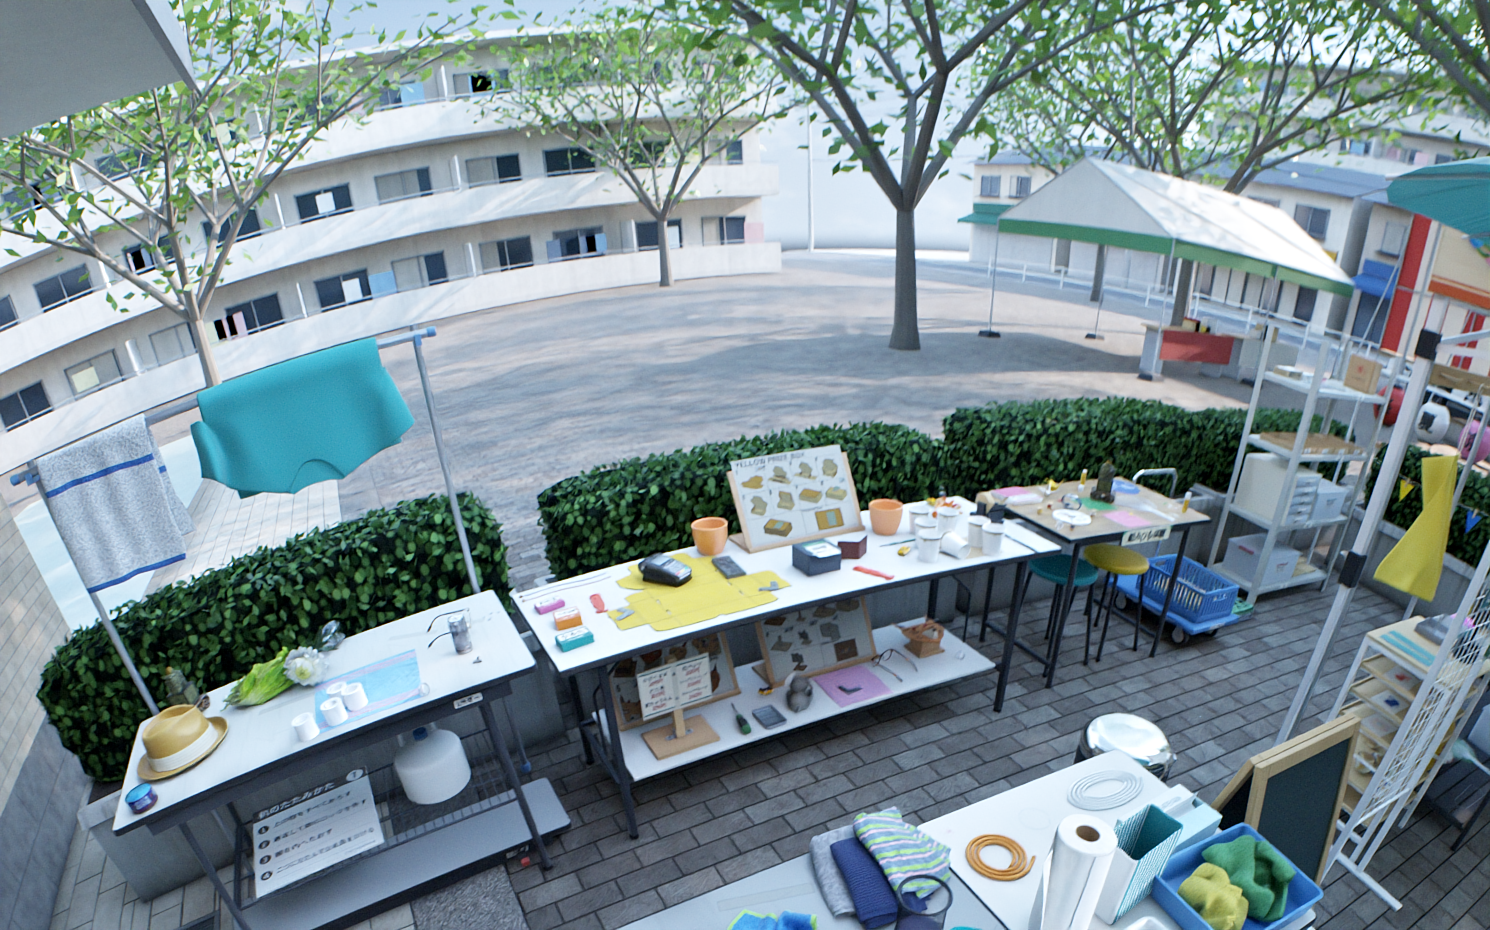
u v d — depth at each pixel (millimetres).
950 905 1188
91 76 1400
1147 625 3528
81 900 2490
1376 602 3936
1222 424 3574
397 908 2384
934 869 1328
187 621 1999
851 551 2358
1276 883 1336
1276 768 1410
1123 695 3085
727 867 2450
